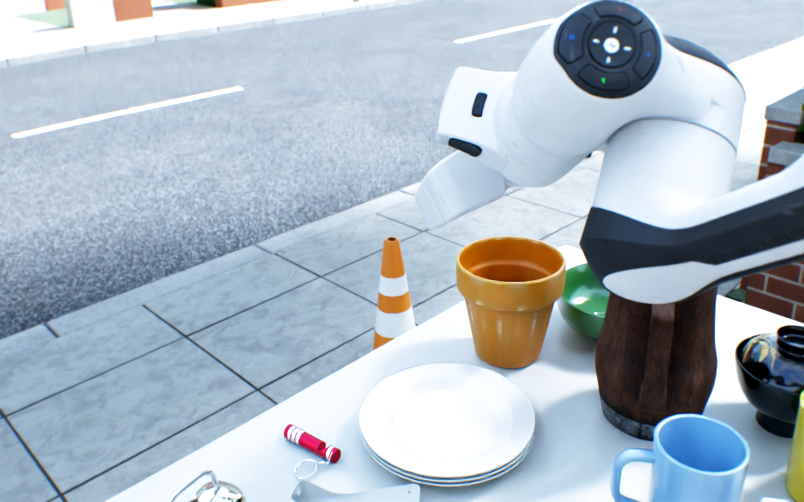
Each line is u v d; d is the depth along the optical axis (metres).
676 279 0.511
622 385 0.789
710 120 0.523
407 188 3.832
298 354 2.418
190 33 9.582
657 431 0.669
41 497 1.859
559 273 0.886
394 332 2.105
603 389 0.824
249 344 2.488
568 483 0.754
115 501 0.755
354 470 0.782
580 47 0.489
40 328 2.638
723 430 0.675
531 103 0.534
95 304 2.788
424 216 0.720
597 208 0.545
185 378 2.319
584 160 4.144
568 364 0.947
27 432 2.103
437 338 1.014
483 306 0.891
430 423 0.822
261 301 2.762
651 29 0.492
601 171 0.564
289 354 2.421
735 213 0.449
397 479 0.767
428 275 2.905
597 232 0.532
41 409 2.200
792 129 2.417
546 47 0.507
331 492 0.724
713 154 0.522
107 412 2.176
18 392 2.283
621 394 0.795
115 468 1.953
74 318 2.696
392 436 0.798
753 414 0.844
